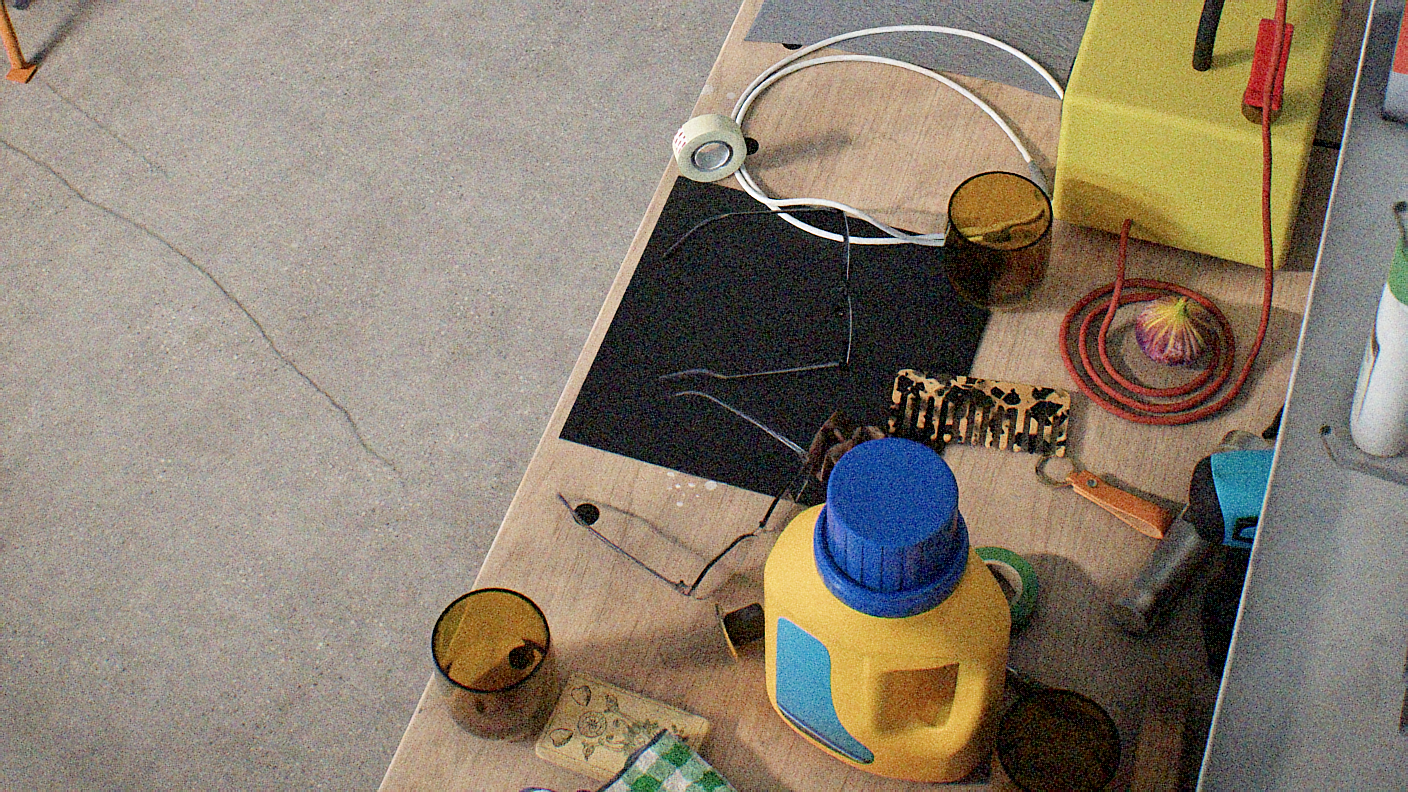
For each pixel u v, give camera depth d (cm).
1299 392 124.8
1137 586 162.3
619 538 170.0
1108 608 164.3
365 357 290.7
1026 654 162.2
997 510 170.2
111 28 331.2
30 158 315.2
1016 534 168.8
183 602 267.9
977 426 174.5
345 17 330.7
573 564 168.6
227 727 256.9
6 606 268.3
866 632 144.4
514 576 168.2
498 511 274.8
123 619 266.6
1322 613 115.7
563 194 307.2
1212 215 180.5
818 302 183.5
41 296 299.1
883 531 139.7
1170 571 162.7
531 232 303.1
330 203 307.7
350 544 272.5
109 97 322.2
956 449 173.9
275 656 262.8
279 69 324.4
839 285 184.5
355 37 328.0
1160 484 171.1
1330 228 132.2
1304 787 109.4
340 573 269.8
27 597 269.0
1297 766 110.2
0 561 272.4
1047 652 162.2
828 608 145.4
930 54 200.9
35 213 308.5
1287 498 120.3
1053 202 186.4
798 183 192.0
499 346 291.0
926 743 152.4
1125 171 180.4
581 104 317.8
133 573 270.8
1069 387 177.2
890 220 189.0
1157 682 156.3
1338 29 201.0
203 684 260.6
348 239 303.5
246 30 329.8
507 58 324.1
